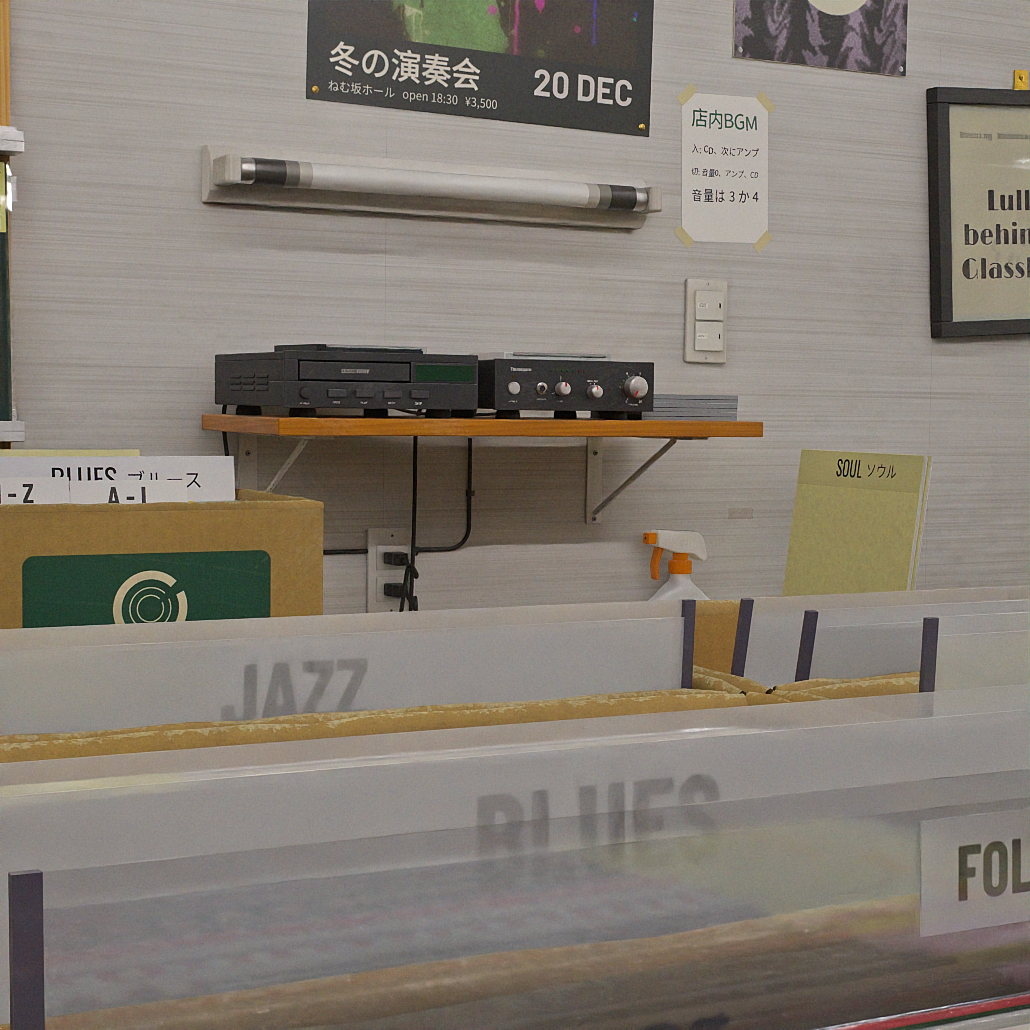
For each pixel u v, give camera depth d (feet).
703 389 8.699
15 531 5.345
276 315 7.707
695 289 8.612
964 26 9.271
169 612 5.570
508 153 8.151
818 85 8.888
